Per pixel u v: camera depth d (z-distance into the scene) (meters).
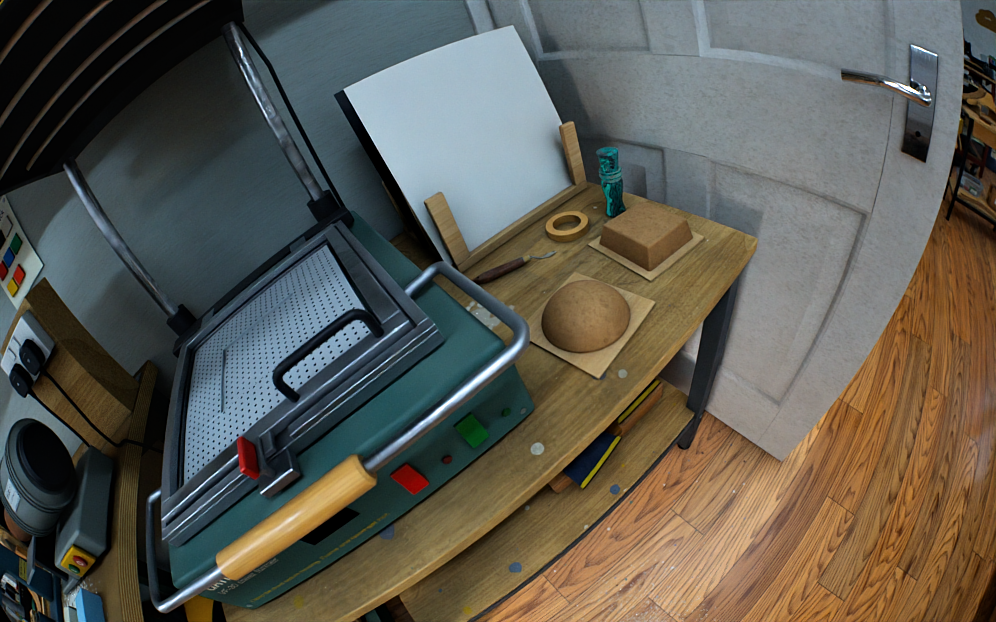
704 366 0.645
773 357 0.649
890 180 0.263
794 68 0.298
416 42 0.608
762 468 0.802
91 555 0.143
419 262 0.650
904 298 0.895
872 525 0.500
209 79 0.405
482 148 0.555
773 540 0.643
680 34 0.402
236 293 0.463
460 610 0.590
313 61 0.512
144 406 0.416
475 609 0.586
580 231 0.550
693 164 0.558
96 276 0.382
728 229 0.470
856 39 0.194
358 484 0.193
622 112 0.608
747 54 0.346
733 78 0.387
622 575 0.742
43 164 0.158
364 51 0.559
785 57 0.304
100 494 0.214
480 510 0.304
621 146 0.684
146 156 0.386
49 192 0.243
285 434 0.244
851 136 0.285
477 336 0.289
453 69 0.496
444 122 0.514
